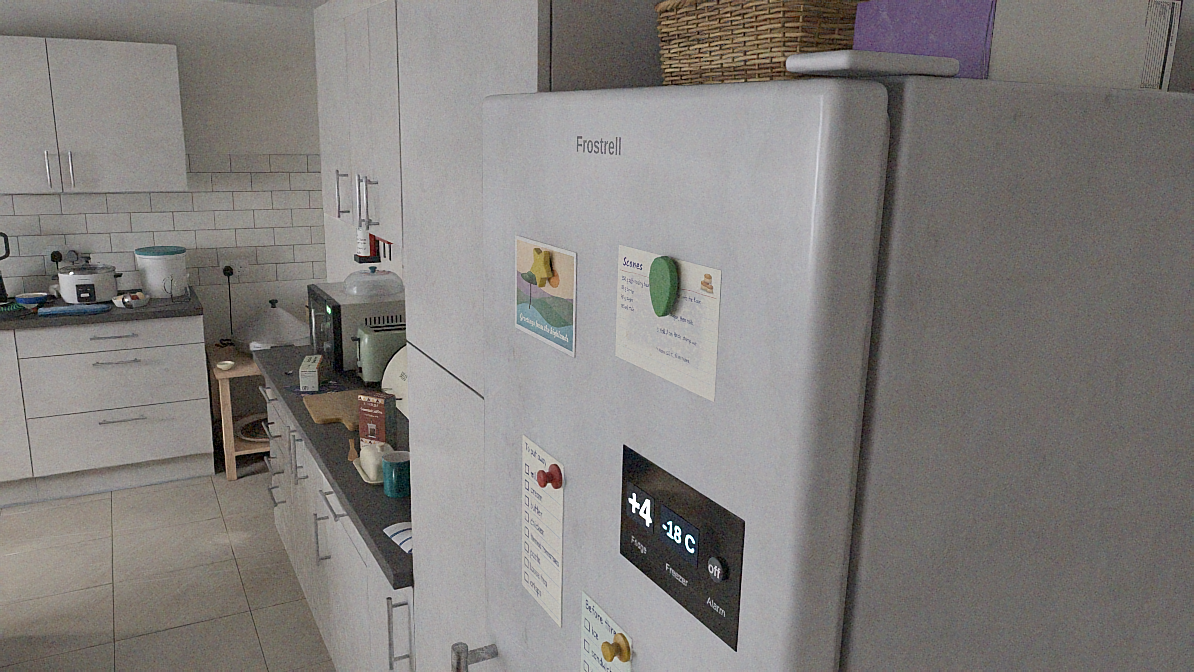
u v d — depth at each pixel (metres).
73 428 4.142
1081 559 0.778
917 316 0.608
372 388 3.036
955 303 0.625
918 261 0.597
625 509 0.809
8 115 3.973
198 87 4.607
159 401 4.299
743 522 0.651
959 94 0.582
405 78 1.550
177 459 4.458
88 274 4.193
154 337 4.227
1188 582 0.885
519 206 0.960
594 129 0.797
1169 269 0.748
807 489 0.595
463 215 1.355
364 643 2.300
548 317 0.918
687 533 0.718
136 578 3.526
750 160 0.607
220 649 3.066
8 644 3.066
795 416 0.590
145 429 4.295
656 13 1.141
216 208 4.764
